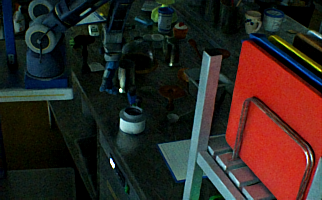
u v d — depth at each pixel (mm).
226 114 2011
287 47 1100
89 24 2705
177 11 2955
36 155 3014
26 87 1774
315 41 1135
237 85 1176
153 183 1615
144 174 1651
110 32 1853
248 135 1167
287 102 1005
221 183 1168
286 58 1047
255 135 1138
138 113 1856
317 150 940
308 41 1146
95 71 2238
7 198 2421
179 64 2338
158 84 2184
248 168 1198
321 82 961
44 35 1683
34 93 1783
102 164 2061
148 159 1722
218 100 2079
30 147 3078
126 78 2065
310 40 1140
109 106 2000
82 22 2710
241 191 1147
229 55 2290
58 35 1746
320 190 824
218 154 1262
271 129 1074
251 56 1100
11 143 3098
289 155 1027
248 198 1123
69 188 2521
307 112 951
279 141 1053
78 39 2323
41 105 3503
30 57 1747
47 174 2601
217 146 1268
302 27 2768
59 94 1805
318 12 5604
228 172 1204
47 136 3191
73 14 1667
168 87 1992
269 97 1062
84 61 2323
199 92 1187
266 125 1090
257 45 1090
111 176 1957
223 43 2518
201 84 1171
